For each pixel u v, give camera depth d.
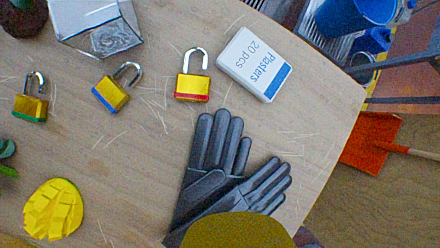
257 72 0.214
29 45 0.192
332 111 0.262
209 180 0.228
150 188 0.239
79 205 0.221
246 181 0.225
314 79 0.251
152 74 0.221
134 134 0.227
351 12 0.532
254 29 0.231
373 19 0.601
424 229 0.459
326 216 0.839
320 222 0.854
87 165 0.223
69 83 0.207
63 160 0.217
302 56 0.244
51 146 0.213
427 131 0.565
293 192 0.270
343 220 0.740
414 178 0.547
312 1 0.758
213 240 0.121
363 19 0.519
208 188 0.229
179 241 0.221
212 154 0.232
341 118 0.266
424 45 1.312
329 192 0.897
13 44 0.188
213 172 0.227
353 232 0.669
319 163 0.270
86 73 0.209
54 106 0.207
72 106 0.211
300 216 0.279
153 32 0.214
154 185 0.239
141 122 0.227
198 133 0.227
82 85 0.210
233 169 0.243
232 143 0.234
